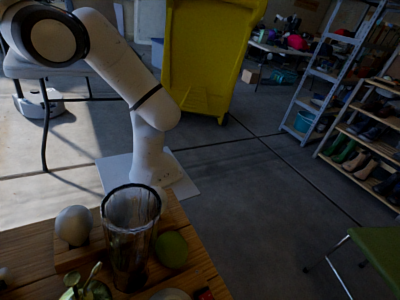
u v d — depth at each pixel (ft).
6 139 5.406
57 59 1.251
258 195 5.603
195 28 6.150
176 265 1.314
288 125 8.869
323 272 4.209
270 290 3.733
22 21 1.105
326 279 4.104
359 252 4.774
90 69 3.907
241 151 7.150
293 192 5.984
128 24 16.158
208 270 1.427
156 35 16.870
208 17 6.010
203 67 6.836
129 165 3.002
